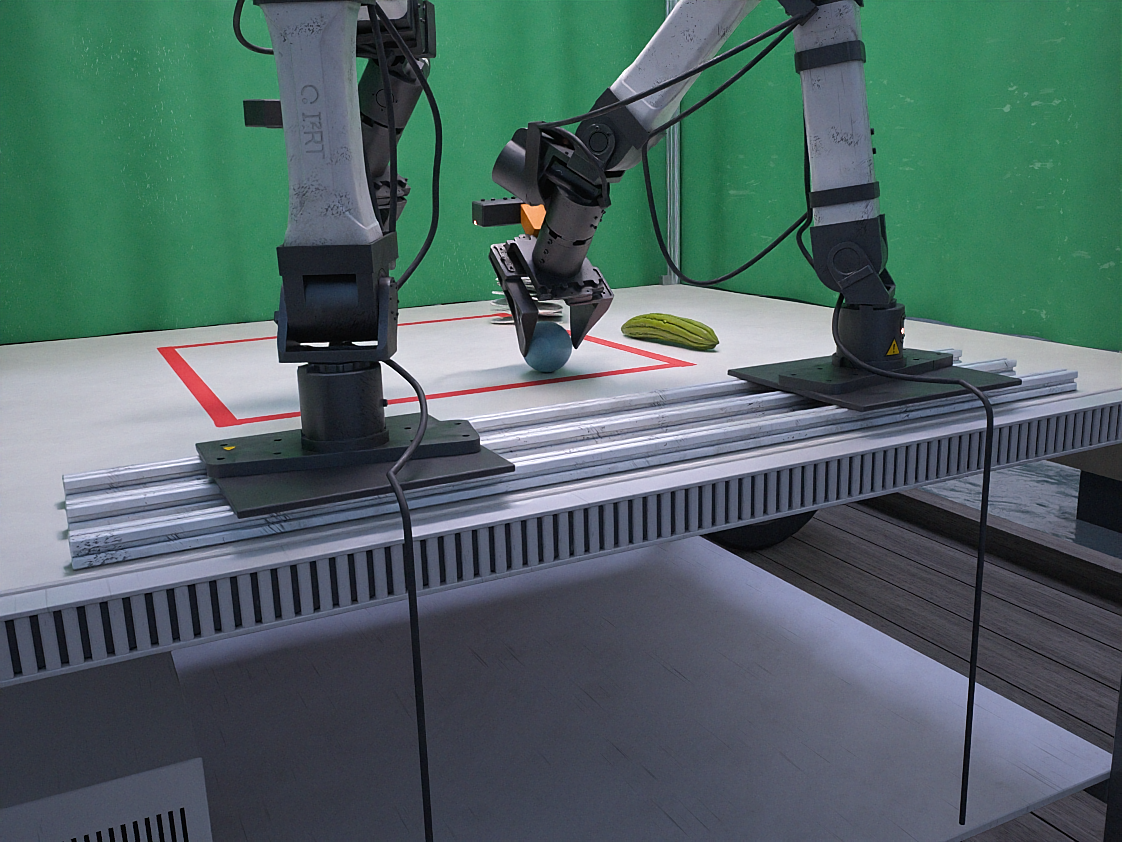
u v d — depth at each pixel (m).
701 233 1.976
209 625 0.639
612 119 1.010
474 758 1.313
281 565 0.651
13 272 1.539
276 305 1.721
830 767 1.268
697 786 1.239
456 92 1.787
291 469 0.744
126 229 1.603
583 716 1.404
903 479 0.883
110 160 1.573
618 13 1.883
